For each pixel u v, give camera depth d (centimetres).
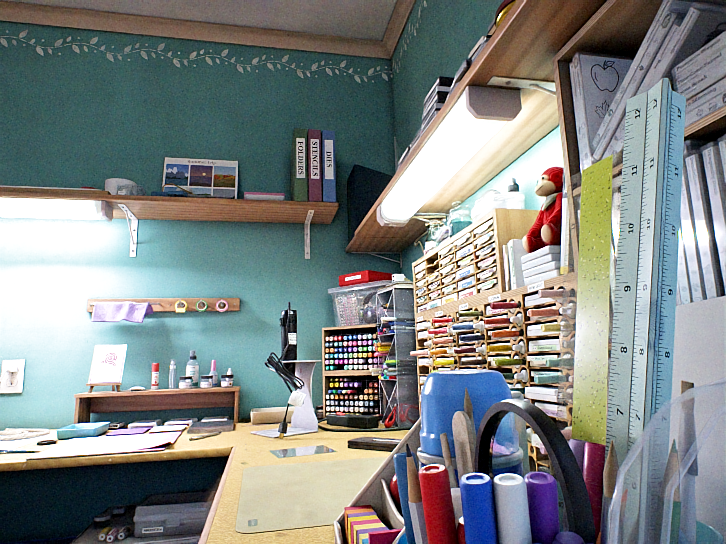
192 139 204.2
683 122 20.9
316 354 198.7
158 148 200.7
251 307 196.8
